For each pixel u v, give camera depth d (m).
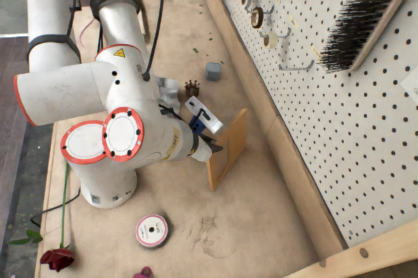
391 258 0.159
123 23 0.607
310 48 0.560
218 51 1.135
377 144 0.427
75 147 0.550
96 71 0.386
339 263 0.209
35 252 1.413
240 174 0.789
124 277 0.604
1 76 2.150
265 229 0.699
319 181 0.597
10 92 2.059
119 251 0.635
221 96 0.976
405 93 0.368
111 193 0.659
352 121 0.473
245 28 0.884
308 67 0.567
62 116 0.389
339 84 0.491
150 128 0.366
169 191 0.737
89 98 0.385
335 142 0.525
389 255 0.160
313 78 0.564
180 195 0.733
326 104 0.535
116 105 0.383
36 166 1.706
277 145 0.798
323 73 0.531
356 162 0.478
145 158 0.384
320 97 0.551
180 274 0.618
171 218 0.693
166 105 0.638
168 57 1.082
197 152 0.516
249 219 0.711
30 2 0.499
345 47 0.406
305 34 0.570
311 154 0.612
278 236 0.691
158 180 0.754
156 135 0.376
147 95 0.397
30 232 0.593
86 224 0.665
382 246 0.164
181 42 1.150
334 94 0.508
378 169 0.432
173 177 0.764
